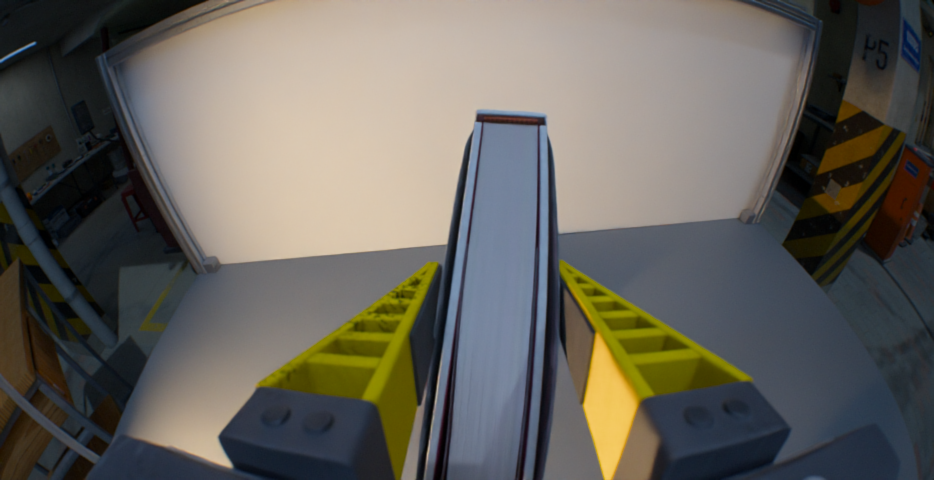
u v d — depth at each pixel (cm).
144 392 56.3
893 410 30.7
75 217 296.2
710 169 81.3
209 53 55.8
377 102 67.5
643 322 6.9
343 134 71.2
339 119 69.0
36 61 211.2
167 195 74.0
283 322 73.6
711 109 70.1
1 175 72.0
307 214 83.6
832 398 41.6
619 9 56.5
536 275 9.9
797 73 60.7
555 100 69.2
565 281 9.6
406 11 56.4
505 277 10.2
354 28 57.5
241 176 75.0
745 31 56.5
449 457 8.8
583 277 9.7
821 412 40.5
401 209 84.7
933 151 123.5
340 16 55.7
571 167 79.9
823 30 183.4
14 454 23.8
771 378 50.1
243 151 71.0
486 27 59.2
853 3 129.0
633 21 57.9
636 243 87.3
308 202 81.4
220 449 48.6
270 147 71.3
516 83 66.6
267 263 91.2
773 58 59.7
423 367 8.0
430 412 10.2
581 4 56.2
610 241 88.8
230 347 67.7
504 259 10.3
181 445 48.0
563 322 9.3
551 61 63.8
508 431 8.9
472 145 11.2
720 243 84.2
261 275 87.2
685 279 75.0
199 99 61.6
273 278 85.9
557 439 49.9
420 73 64.3
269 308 77.2
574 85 67.1
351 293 80.1
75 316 130.6
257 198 79.3
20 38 129.9
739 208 90.7
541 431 9.8
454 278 10.0
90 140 357.7
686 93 67.7
